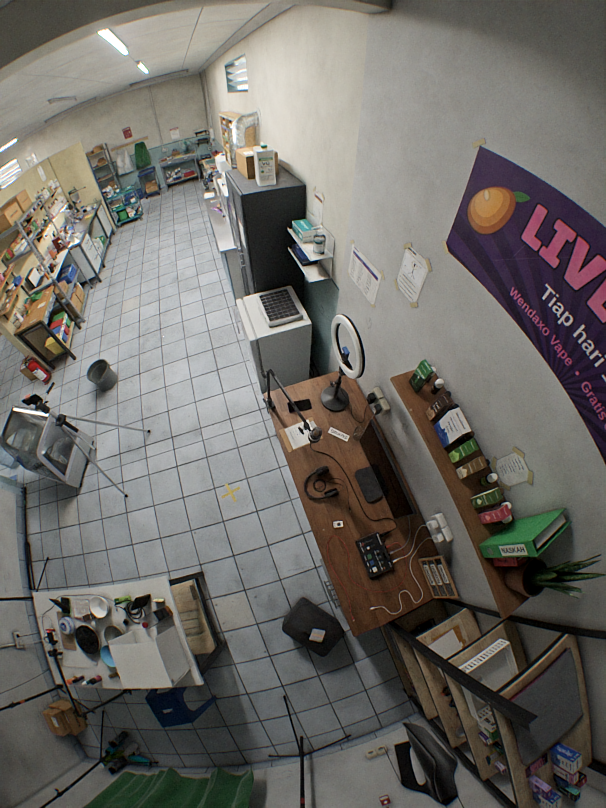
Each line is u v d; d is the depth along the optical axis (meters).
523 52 0.170
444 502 1.221
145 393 2.761
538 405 0.606
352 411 1.808
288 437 1.726
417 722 1.154
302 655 1.630
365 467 1.617
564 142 0.253
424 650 0.873
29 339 2.540
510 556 0.587
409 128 0.623
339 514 1.501
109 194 4.099
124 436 2.526
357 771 0.811
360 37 0.486
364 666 1.559
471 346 0.816
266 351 2.159
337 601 1.609
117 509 2.177
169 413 2.647
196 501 2.243
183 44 1.200
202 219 4.612
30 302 2.494
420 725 1.105
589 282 0.362
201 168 5.570
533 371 0.598
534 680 0.379
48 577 1.778
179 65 2.280
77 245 3.352
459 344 0.870
